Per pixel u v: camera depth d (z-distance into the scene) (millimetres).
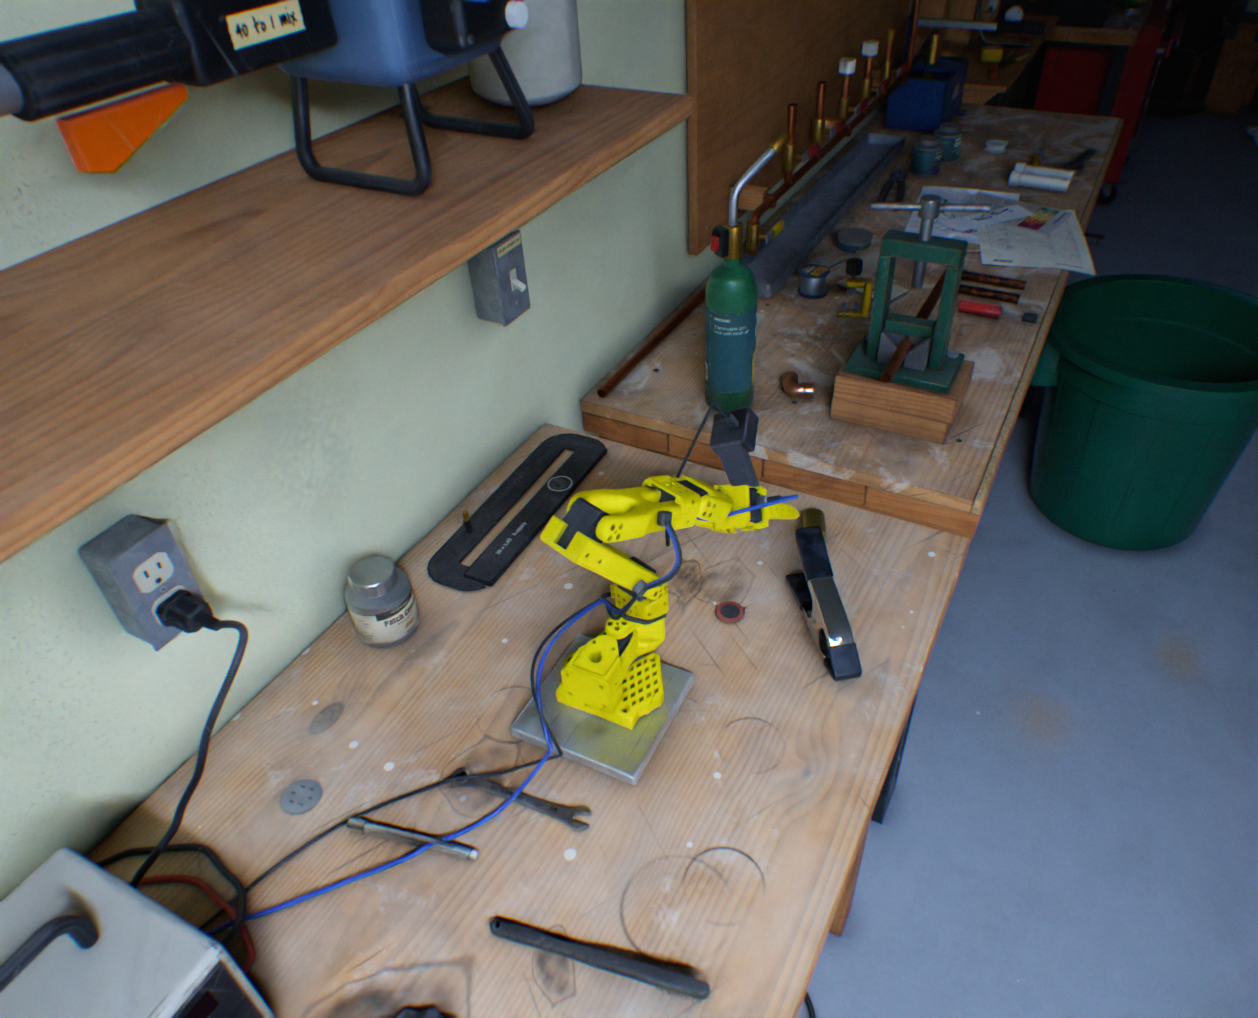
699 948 728
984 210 1142
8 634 702
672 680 923
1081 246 1781
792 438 1311
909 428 1293
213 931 749
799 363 1474
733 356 1299
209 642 884
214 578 867
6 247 626
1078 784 1838
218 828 831
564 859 793
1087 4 3265
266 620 944
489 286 1082
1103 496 2276
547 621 1018
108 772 820
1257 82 5468
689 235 1608
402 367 1026
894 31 2046
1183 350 2426
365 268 581
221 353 500
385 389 1011
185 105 713
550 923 750
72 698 766
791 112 1625
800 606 1002
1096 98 3904
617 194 1353
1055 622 2183
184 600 767
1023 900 1657
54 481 412
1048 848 1733
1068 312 2358
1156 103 4969
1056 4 3309
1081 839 1745
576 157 734
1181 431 2073
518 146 762
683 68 1431
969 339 1513
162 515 796
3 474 418
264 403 864
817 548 971
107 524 751
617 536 774
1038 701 2003
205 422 471
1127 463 2181
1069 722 1957
